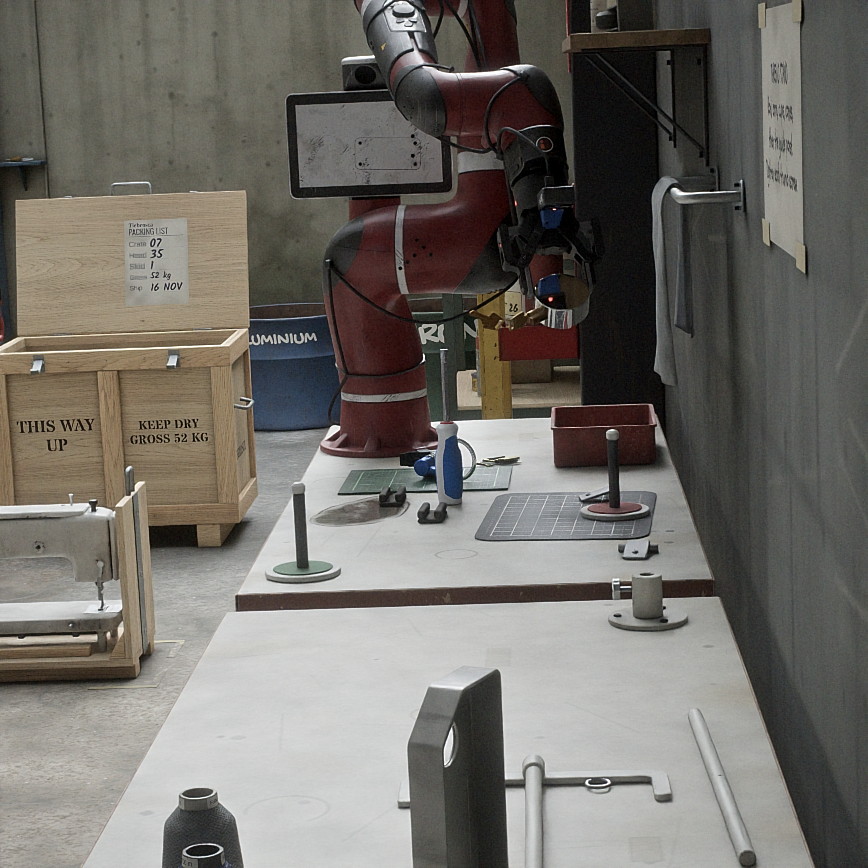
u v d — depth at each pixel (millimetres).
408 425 3384
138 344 6776
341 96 3338
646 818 1699
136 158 8998
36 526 5105
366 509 2954
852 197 1485
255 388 8529
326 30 8874
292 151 3362
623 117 3866
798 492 1872
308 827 1713
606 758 1850
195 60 8920
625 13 2780
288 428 8519
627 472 3139
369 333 3346
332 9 8859
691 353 3181
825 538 1698
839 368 1582
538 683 2085
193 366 6374
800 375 1826
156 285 6813
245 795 1797
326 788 1805
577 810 1724
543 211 2847
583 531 2744
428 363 8472
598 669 2124
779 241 1935
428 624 2326
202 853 1354
